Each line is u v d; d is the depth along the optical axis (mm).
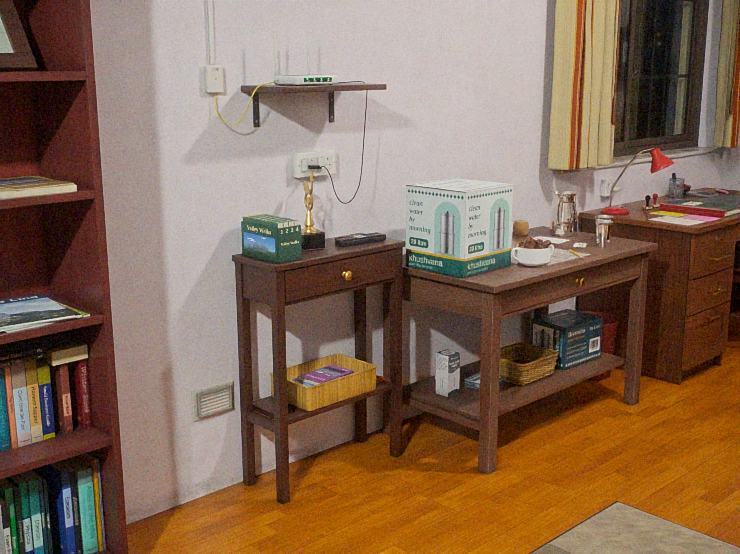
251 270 3104
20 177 2510
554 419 3936
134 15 2774
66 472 2593
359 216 3557
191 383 3139
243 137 3121
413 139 3693
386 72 3530
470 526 3037
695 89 5519
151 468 3084
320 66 3302
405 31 3564
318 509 3153
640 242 3974
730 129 5251
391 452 3571
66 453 2480
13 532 2512
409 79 3622
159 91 2874
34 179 2467
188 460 3184
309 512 3133
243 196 3162
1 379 2444
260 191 3208
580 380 3849
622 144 5026
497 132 4051
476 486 3321
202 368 3161
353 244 3309
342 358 3535
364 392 3383
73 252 2557
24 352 2457
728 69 5217
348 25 3361
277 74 3071
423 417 3961
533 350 3961
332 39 3320
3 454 2458
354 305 3587
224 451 3287
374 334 3722
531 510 3144
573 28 4090
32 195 2316
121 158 2822
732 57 5178
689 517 3094
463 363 4153
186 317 3081
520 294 3378
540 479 3375
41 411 2533
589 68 4179
